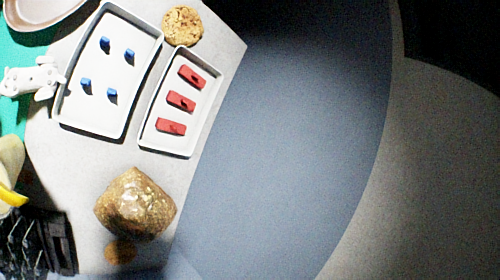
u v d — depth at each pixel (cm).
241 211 40.4
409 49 24.4
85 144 19.6
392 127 24.8
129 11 16.5
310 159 33.7
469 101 12.5
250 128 45.0
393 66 25.7
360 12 31.8
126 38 19.5
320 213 29.6
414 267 14.5
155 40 23.5
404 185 21.2
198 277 41.7
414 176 20.3
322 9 39.6
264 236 35.1
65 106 15.2
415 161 20.7
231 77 40.2
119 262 26.1
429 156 18.9
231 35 35.6
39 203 12.3
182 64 28.9
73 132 17.5
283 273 29.8
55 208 15.3
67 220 17.3
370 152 26.7
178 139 34.0
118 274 27.1
